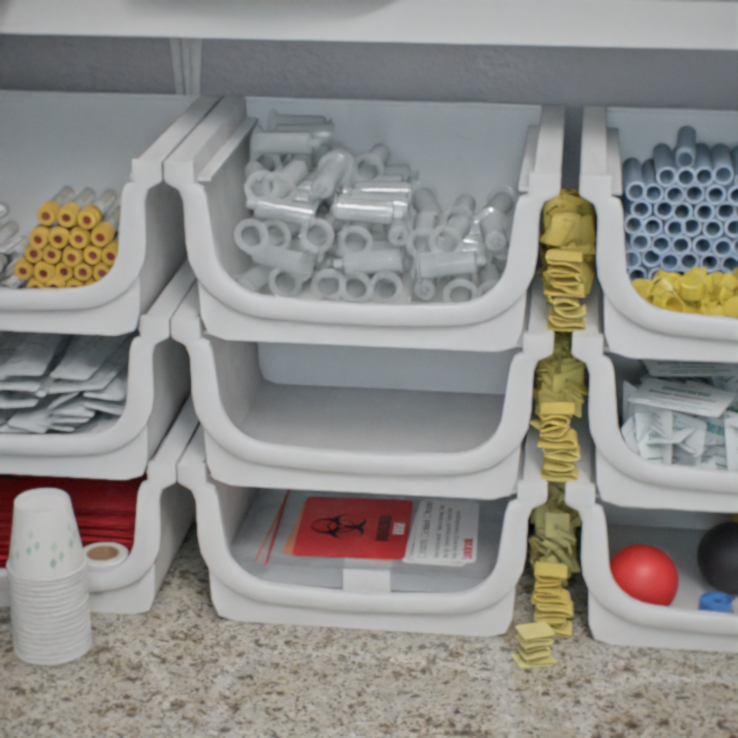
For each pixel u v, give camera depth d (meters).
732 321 1.286
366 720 1.301
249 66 1.512
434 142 1.495
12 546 1.356
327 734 1.284
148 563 1.425
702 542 1.467
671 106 1.479
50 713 1.310
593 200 1.265
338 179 1.516
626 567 1.411
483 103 1.480
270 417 1.517
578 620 1.441
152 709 1.315
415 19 1.279
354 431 1.488
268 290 1.450
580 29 1.267
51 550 1.344
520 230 1.280
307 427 1.496
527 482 1.358
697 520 1.590
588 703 1.323
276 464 1.377
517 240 1.283
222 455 1.385
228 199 1.431
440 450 1.451
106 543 1.481
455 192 1.507
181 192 1.303
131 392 1.369
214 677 1.358
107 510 1.484
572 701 1.325
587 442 1.431
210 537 1.409
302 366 1.583
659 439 1.373
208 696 1.332
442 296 1.436
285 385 1.587
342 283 1.467
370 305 1.320
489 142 1.489
